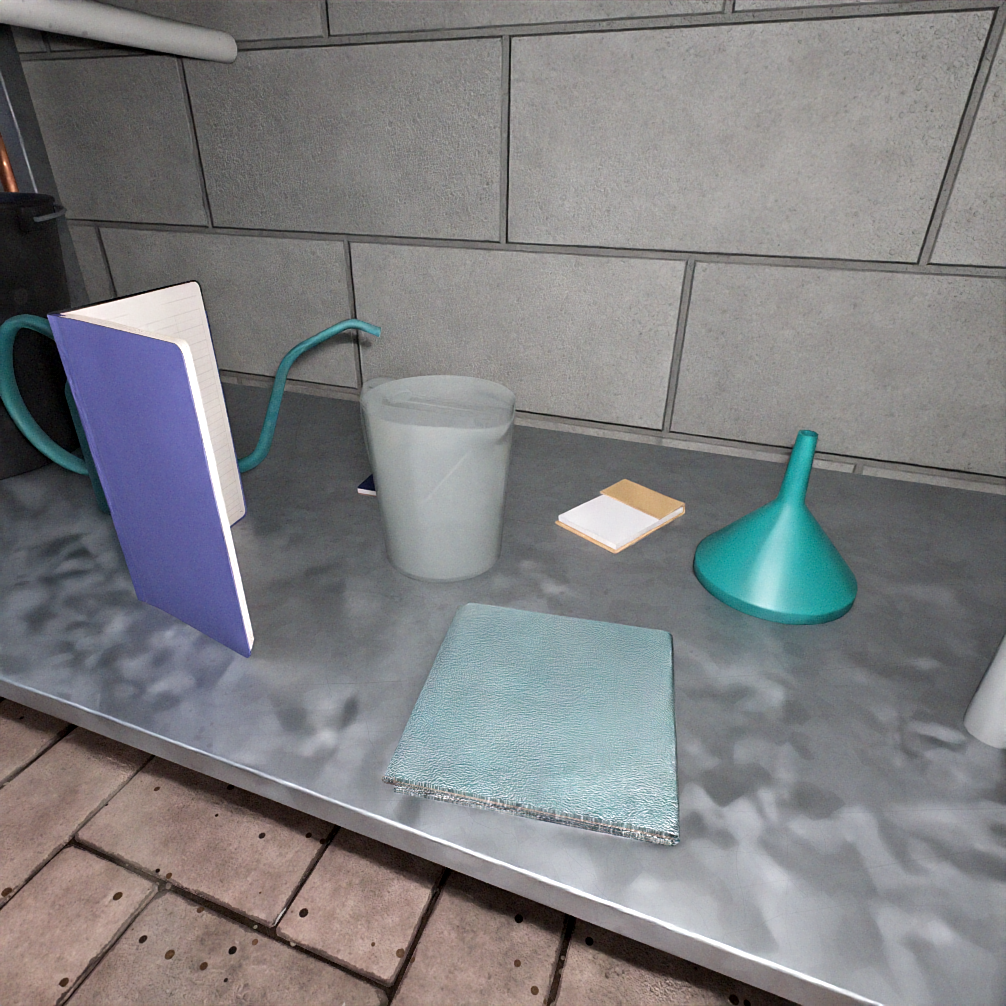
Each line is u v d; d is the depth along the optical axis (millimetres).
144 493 410
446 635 433
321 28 733
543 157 710
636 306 745
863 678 413
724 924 280
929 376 672
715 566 492
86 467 618
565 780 326
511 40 671
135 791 588
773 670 419
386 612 469
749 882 296
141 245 960
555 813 312
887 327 665
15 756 620
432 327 850
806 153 625
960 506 619
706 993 449
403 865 528
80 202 965
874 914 284
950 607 479
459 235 782
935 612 474
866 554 542
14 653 428
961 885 296
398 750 349
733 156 647
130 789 590
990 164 581
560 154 702
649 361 768
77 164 936
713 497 632
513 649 413
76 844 548
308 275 881
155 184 904
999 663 353
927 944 274
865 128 601
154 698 393
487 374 852
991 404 663
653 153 671
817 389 716
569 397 825
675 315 734
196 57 739
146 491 407
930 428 693
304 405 856
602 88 661
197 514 383
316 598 483
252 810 571
